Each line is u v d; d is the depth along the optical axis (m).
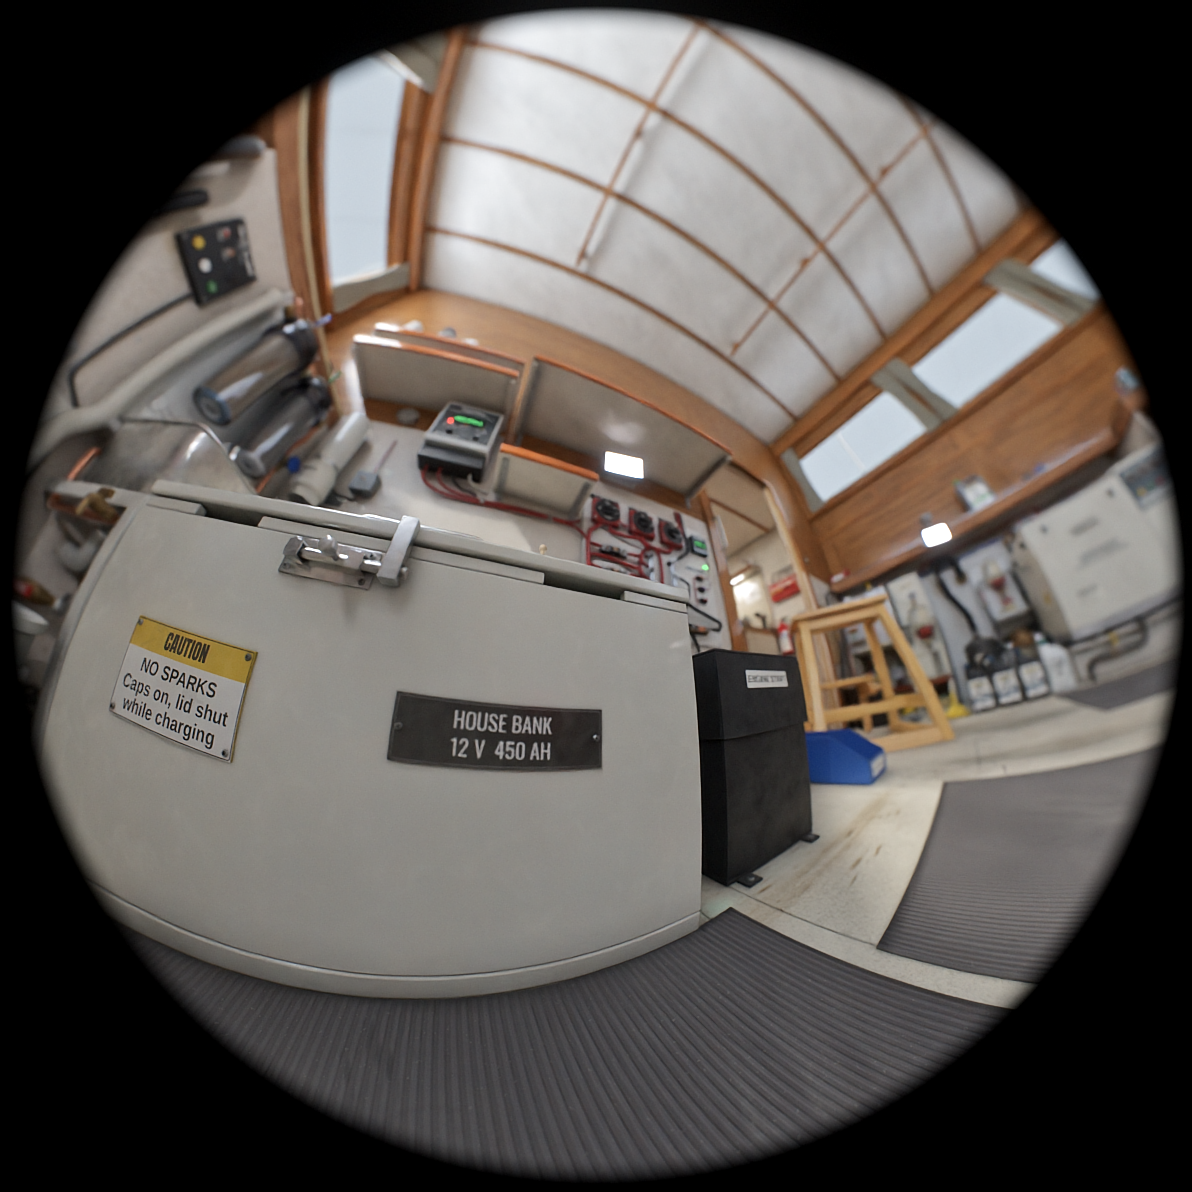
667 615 0.272
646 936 0.135
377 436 0.690
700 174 0.670
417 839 0.117
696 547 1.072
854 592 1.725
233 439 0.289
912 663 0.644
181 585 0.087
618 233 1.086
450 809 0.134
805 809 0.295
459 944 0.094
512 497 0.823
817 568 1.800
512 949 0.103
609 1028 0.062
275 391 0.350
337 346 0.743
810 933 0.110
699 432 0.946
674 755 0.213
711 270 1.258
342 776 0.113
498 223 0.975
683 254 1.183
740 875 0.218
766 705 0.327
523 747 0.168
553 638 0.212
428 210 0.788
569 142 0.536
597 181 0.769
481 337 1.189
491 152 0.539
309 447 0.555
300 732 0.110
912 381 1.173
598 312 1.632
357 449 0.643
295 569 0.139
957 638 0.988
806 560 1.715
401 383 0.706
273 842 0.074
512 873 0.130
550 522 0.847
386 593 0.168
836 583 1.714
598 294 1.500
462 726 0.157
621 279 1.391
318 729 0.116
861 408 1.666
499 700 0.176
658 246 1.152
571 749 0.181
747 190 0.700
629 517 0.970
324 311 0.665
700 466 1.100
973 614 0.912
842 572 1.842
